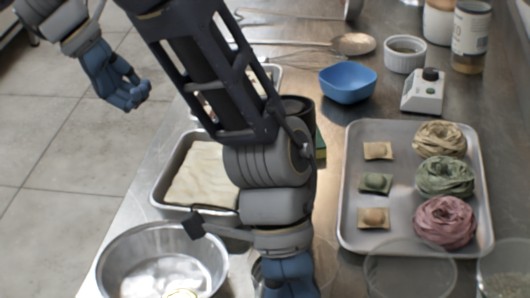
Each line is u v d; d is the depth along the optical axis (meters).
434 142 1.150
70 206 2.498
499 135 1.235
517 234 1.020
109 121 2.955
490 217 1.027
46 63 3.426
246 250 1.023
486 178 1.135
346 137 1.214
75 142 2.836
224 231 0.714
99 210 2.475
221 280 0.921
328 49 1.525
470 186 1.086
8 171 2.688
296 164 0.688
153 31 0.587
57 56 3.482
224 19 0.618
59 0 0.907
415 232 1.023
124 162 2.708
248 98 0.635
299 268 0.716
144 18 0.572
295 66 1.439
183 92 0.643
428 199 1.088
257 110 0.647
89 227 2.401
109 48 0.965
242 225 1.069
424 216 1.003
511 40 1.421
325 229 1.054
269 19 1.662
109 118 2.974
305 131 0.715
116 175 2.642
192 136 1.200
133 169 2.669
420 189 1.108
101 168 2.682
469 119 1.281
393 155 1.197
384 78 1.414
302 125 0.710
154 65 3.344
